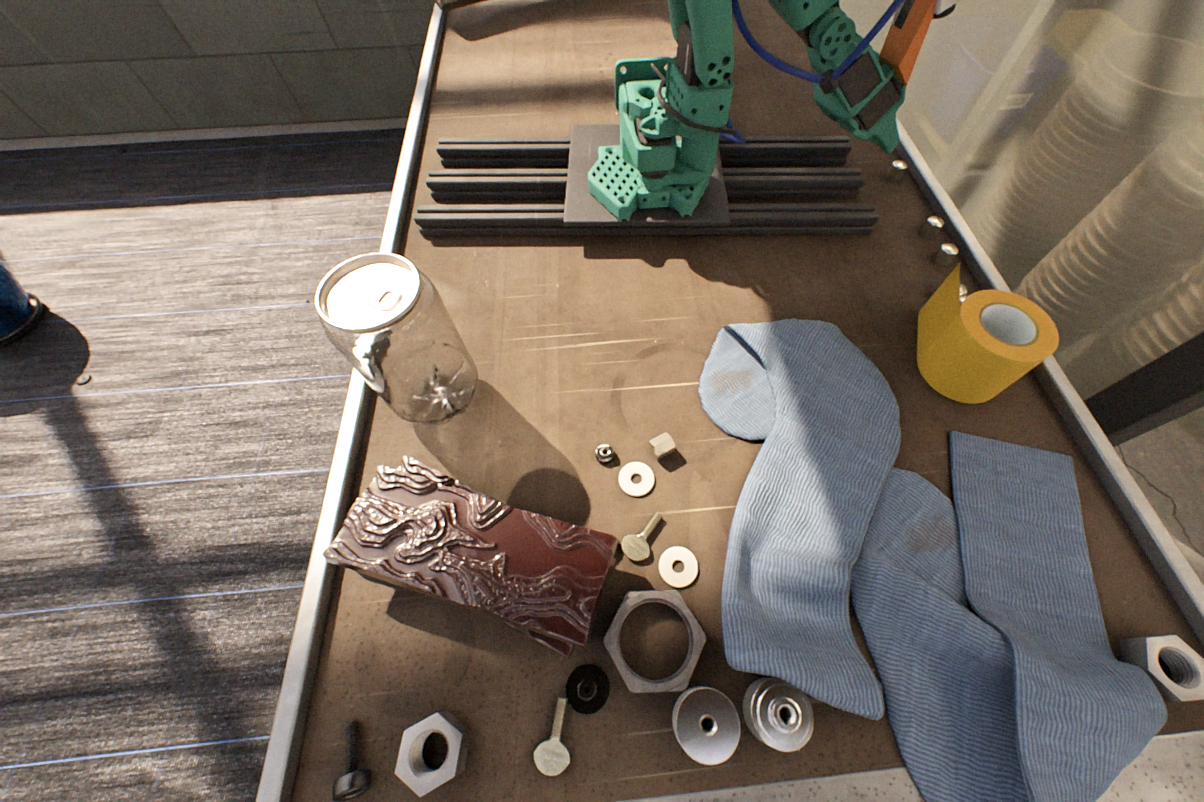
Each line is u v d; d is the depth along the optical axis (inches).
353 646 10.91
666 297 16.08
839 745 9.98
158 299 52.15
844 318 15.62
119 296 52.36
